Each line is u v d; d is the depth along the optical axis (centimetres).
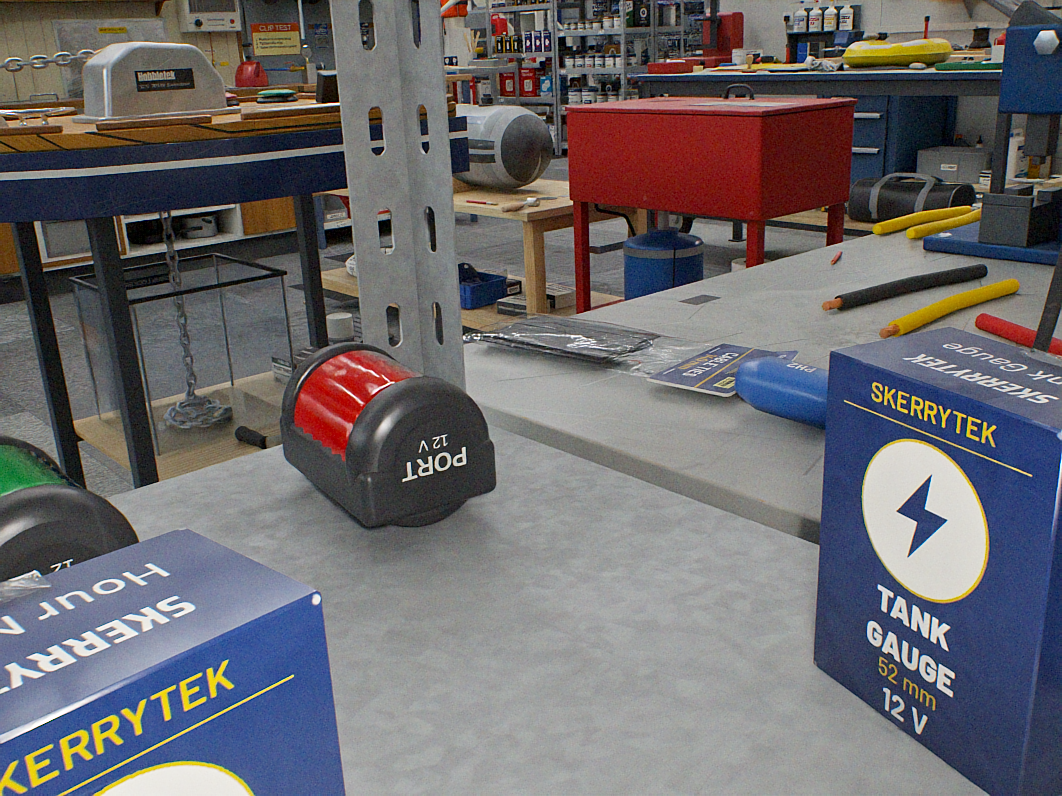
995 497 24.0
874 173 616.6
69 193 184.0
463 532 41.3
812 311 79.3
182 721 15.5
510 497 44.3
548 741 28.7
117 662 15.2
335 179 208.5
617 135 310.5
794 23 712.8
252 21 594.1
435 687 31.4
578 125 321.6
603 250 338.6
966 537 25.0
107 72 200.7
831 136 293.9
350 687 31.6
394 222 53.5
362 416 39.8
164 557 18.5
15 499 31.2
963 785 26.4
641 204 310.1
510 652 33.0
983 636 25.1
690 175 293.4
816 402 54.4
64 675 14.9
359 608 36.0
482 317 372.4
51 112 190.9
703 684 30.9
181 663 15.3
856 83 412.2
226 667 15.9
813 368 56.0
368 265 53.1
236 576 17.6
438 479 40.8
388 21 50.8
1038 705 24.3
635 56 954.1
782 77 433.6
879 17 667.1
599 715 29.7
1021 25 90.2
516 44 1043.8
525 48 1033.4
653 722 29.3
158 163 187.9
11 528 30.6
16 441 37.4
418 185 53.0
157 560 18.4
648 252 327.3
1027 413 23.2
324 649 17.2
